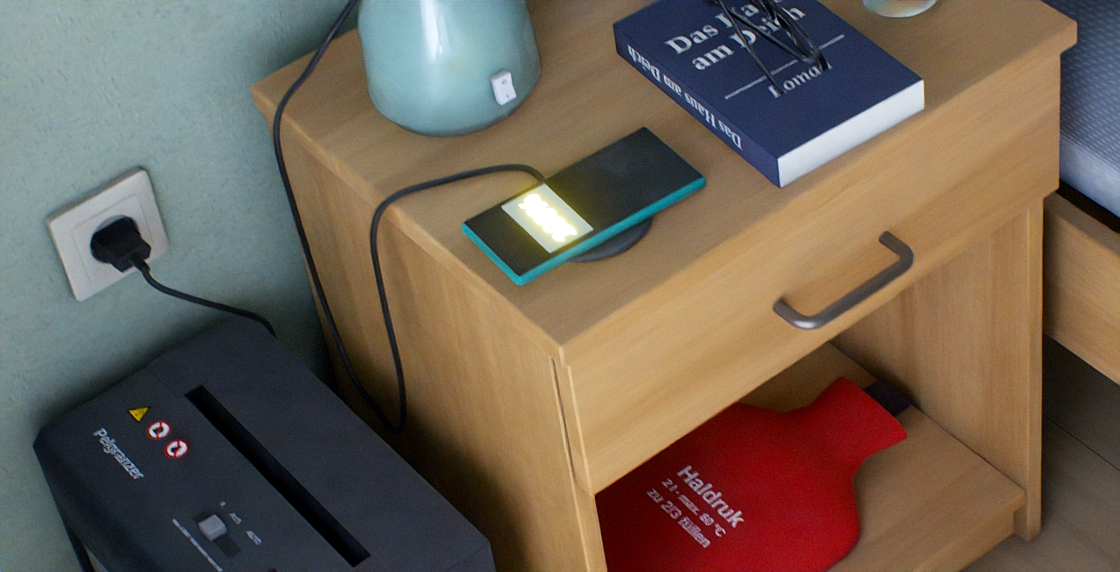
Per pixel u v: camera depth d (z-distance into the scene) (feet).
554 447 5.589
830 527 6.729
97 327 6.239
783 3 5.794
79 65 5.799
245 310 6.126
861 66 5.600
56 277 6.078
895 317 6.999
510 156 5.661
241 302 6.498
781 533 6.708
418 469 6.476
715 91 5.600
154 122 6.020
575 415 5.406
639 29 5.791
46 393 6.247
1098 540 7.022
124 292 6.235
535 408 5.561
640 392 5.496
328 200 5.977
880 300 5.882
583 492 5.655
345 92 5.898
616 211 5.399
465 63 5.586
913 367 7.061
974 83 5.644
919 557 6.779
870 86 5.547
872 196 5.654
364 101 5.865
